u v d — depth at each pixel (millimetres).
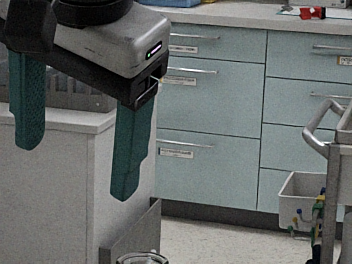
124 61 593
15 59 668
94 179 2069
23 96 687
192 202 3999
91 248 2114
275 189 3801
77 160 2068
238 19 3645
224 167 3841
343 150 1915
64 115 2097
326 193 1947
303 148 3725
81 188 2083
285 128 3725
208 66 3752
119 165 668
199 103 3802
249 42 3680
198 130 3833
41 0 549
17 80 680
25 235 2154
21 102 692
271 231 3917
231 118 3779
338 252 3725
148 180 2457
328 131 3678
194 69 3772
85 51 607
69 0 584
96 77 616
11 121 2080
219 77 3751
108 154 2137
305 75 3649
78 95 2134
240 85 3734
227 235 3856
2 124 2099
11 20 531
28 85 684
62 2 584
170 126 3864
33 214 2135
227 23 3661
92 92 2137
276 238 3843
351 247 2039
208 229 3914
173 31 3758
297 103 3686
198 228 3921
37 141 732
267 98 3716
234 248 3725
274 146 3757
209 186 3881
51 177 2098
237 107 3760
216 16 3667
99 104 2125
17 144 723
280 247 3752
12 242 2169
